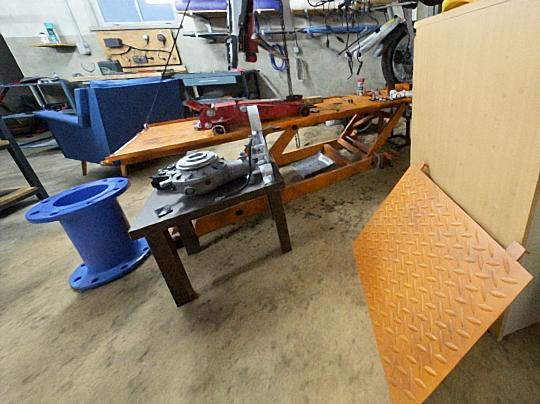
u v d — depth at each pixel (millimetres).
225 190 851
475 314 514
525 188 503
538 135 459
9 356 700
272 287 870
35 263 1041
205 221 1147
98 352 698
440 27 736
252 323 753
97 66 2647
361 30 2930
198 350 689
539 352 642
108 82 1629
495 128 565
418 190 869
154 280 925
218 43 2776
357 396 578
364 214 1246
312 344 688
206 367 649
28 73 2561
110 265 955
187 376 632
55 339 738
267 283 886
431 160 900
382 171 1701
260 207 1295
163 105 1942
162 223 703
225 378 624
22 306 850
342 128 2803
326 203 1359
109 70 2454
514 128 512
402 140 2298
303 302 809
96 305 839
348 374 619
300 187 1412
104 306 834
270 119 1397
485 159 612
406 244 781
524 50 467
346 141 2209
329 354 663
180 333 736
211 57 2812
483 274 542
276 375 625
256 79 2935
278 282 888
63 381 636
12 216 1402
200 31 2705
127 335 738
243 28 1259
